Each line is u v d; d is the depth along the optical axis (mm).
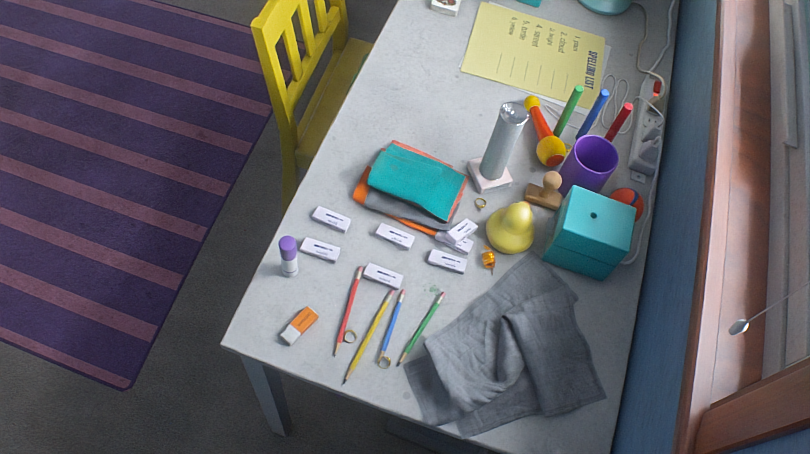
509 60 1263
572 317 1004
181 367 1615
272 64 1233
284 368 915
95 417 1522
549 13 1352
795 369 549
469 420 905
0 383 1528
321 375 916
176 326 1667
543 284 1027
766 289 769
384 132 1141
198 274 1747
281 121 1385
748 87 947
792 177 808
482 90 1217
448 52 1257
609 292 1036
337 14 1537
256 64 2137
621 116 1077
